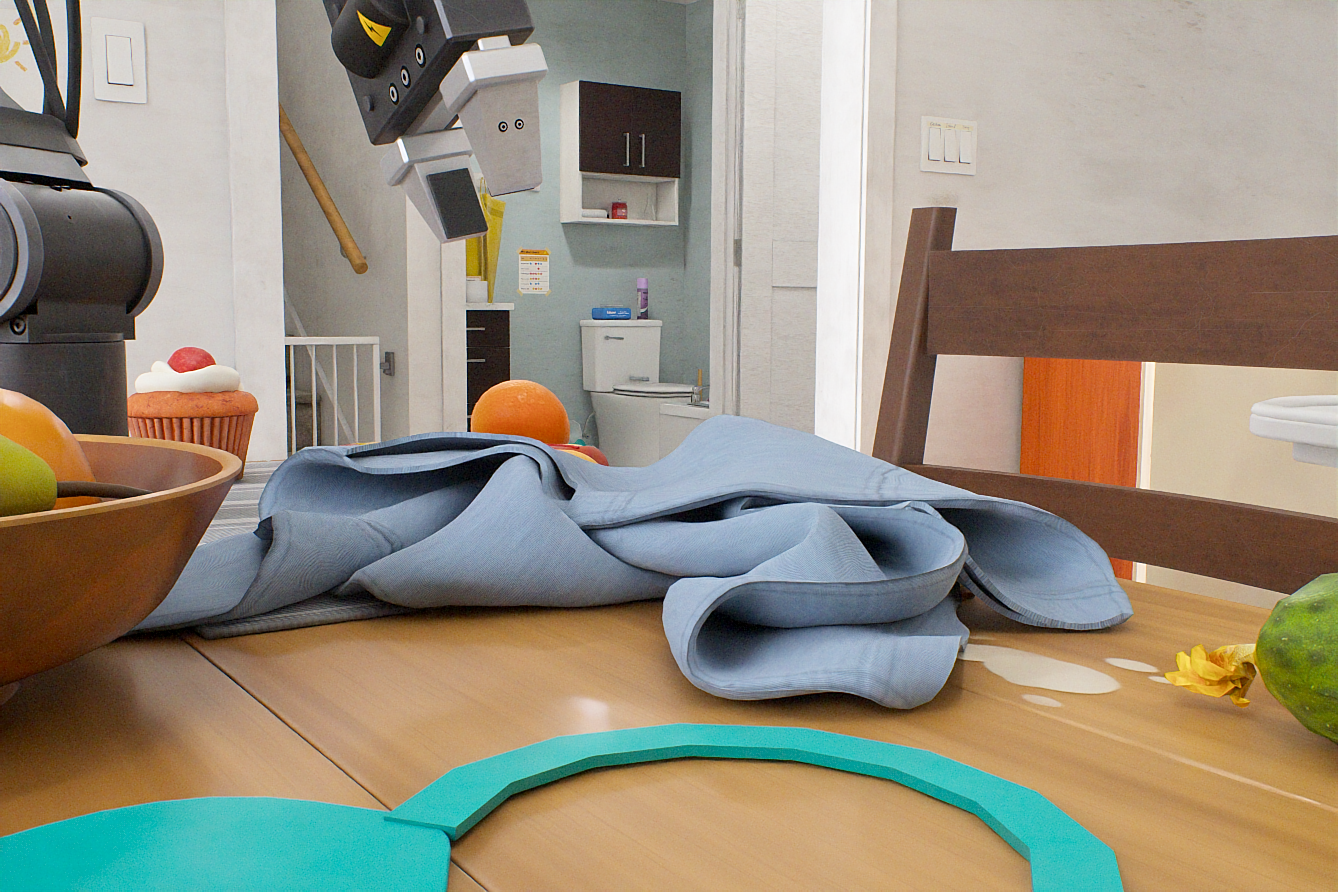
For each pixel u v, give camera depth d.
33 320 0.547
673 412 5.160
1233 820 0.281
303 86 4.391
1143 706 0.360
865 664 0.348
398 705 0.356
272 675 0.384
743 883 0.248
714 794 0.293
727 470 0.505
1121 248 0.863
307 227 4.436
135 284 0.596
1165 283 0.839
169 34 1.961
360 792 0.293
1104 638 0.433
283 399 2.088
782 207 4.405
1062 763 0.315
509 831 0.272
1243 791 0.298
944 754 0.320
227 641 0.422
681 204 7.153
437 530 0.509
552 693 0.368
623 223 6.784
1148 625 0.452
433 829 0.263
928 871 0.254
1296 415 1.103
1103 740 0.332
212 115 2.004
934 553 0.436
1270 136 3.489
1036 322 0.915
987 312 0.942
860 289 2.748
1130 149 3.186
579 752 0.307
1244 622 0.458
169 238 1.986
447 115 0.518
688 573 0.452
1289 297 0.768
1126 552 0.844
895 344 0.984
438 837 0.260
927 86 2.805
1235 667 0.348
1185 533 0.808
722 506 0.487
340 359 4.245
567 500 0.516
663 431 5.233
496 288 6.588
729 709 0.354
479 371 5.977
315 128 4.319
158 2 1.949
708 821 0.277
